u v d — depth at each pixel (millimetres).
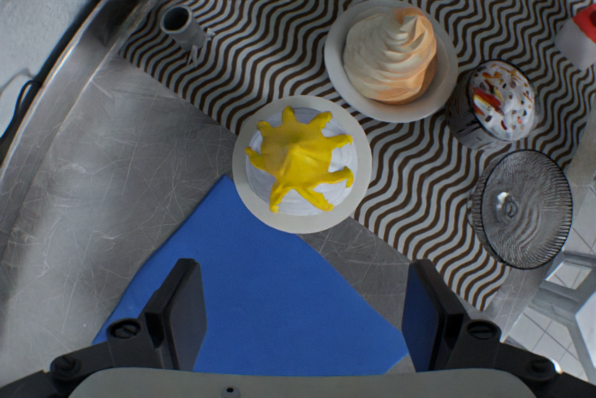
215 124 465
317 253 453
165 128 469
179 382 71
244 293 459
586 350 396
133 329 99
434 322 107
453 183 446
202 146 466
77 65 431
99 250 473
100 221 474
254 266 458
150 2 473
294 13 460
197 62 466
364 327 449
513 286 440
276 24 461
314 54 458
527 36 440
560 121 436
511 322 440
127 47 473
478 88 349
